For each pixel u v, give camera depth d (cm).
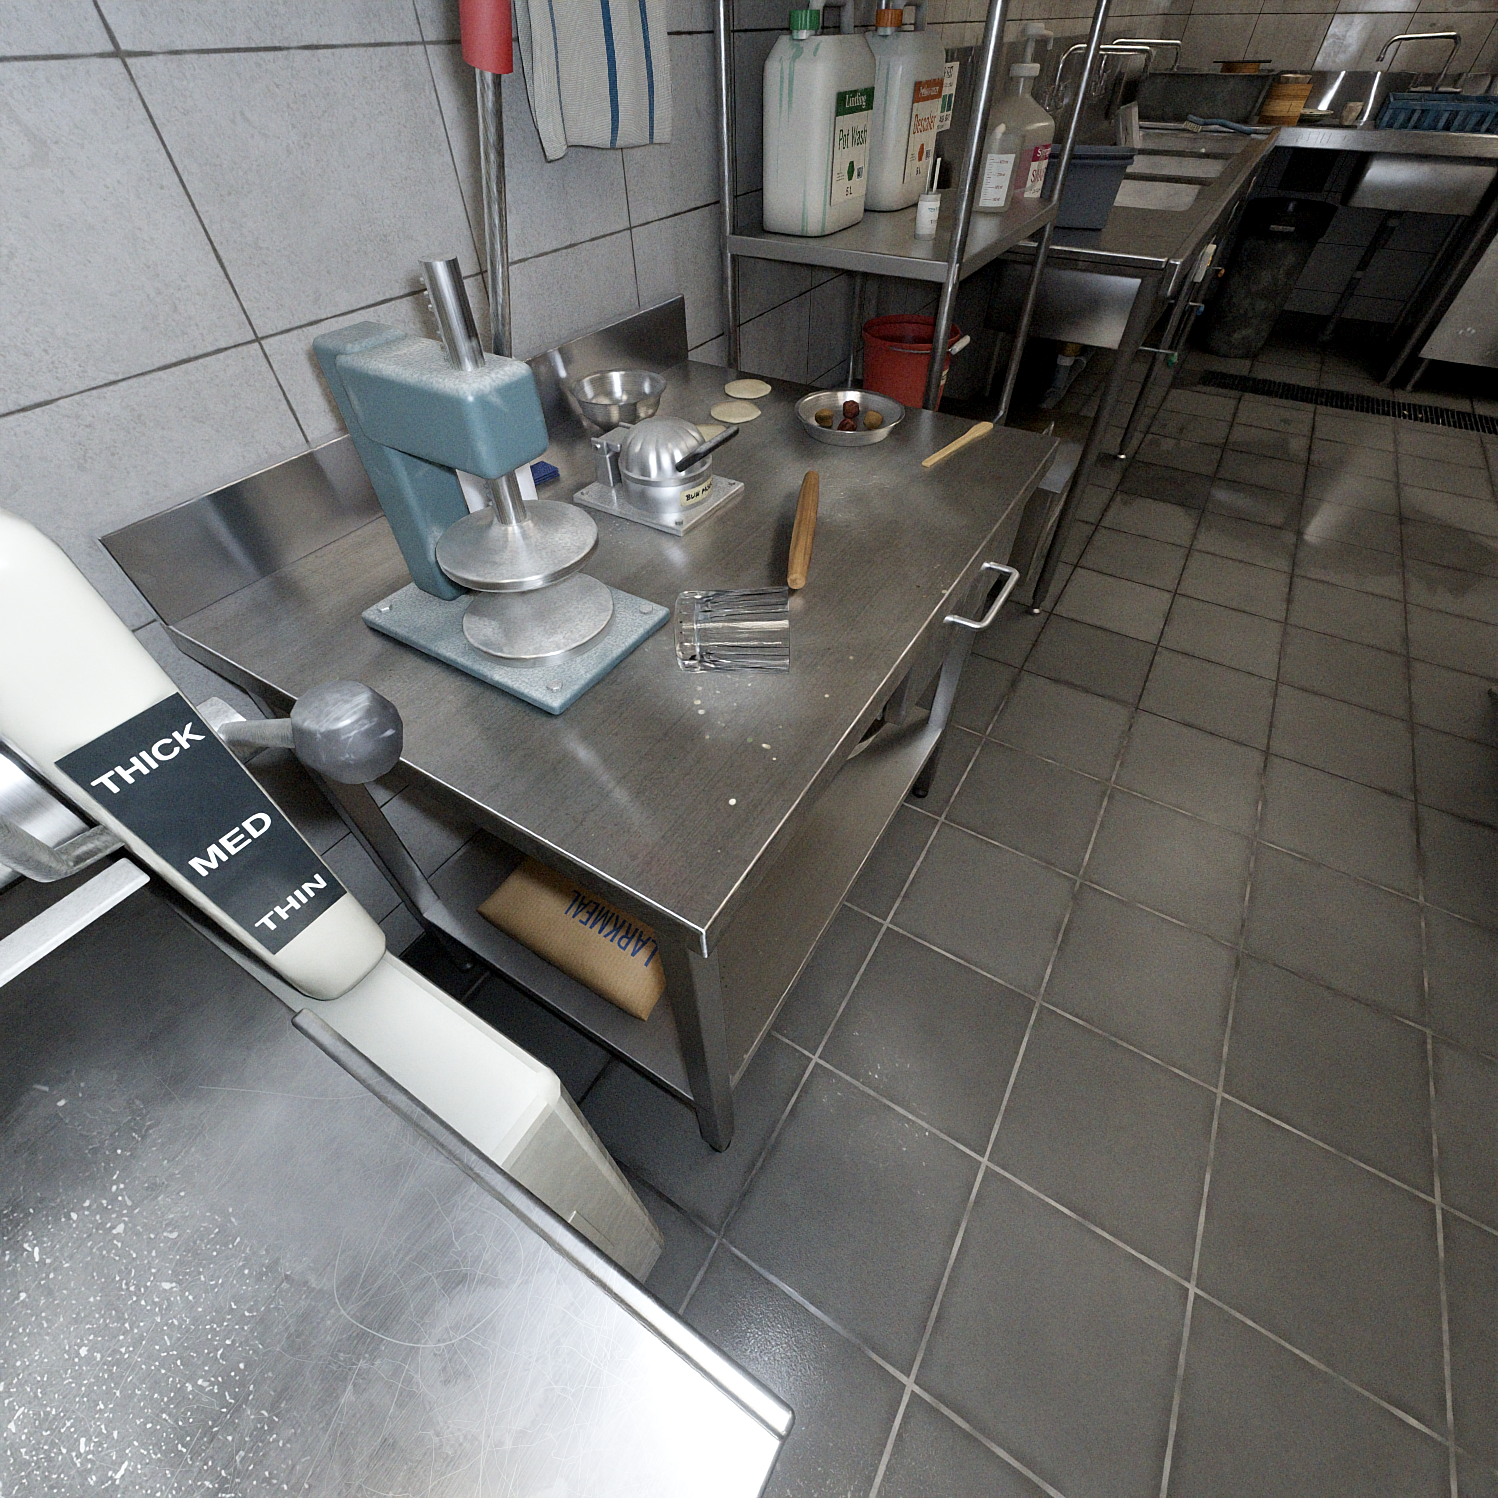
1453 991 124.5
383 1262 34.6
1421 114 276.6
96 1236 35.5
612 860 49.8
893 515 83.6
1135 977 126.7
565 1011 99.9
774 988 102.0
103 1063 41.3
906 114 120.0
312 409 75.2
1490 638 193.9
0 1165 37.7
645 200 103.4
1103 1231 100.4
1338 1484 83.1
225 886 35.9
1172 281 137.9
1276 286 325.6
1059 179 133.6
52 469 59.5
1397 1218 101.3
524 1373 31.8
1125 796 155.9
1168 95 305.2
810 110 104.0
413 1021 45.9
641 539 80.2
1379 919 134.4
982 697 178.7
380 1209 36.2
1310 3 306.3
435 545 64.3
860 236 115.8
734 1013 99.5
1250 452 276.0
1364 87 311.6
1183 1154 107.1
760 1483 29.3
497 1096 42.7
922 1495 82.7
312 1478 29.5
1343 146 281.4
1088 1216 101.7
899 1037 119.6
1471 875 141.1
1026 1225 101.0
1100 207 160.4
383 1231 35.5
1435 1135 108.7
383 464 58.6
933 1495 82.7
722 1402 31.1
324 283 71.6
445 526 64.4
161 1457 30.0
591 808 53.1
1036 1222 101.2
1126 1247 99.1
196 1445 30.2
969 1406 87.9
